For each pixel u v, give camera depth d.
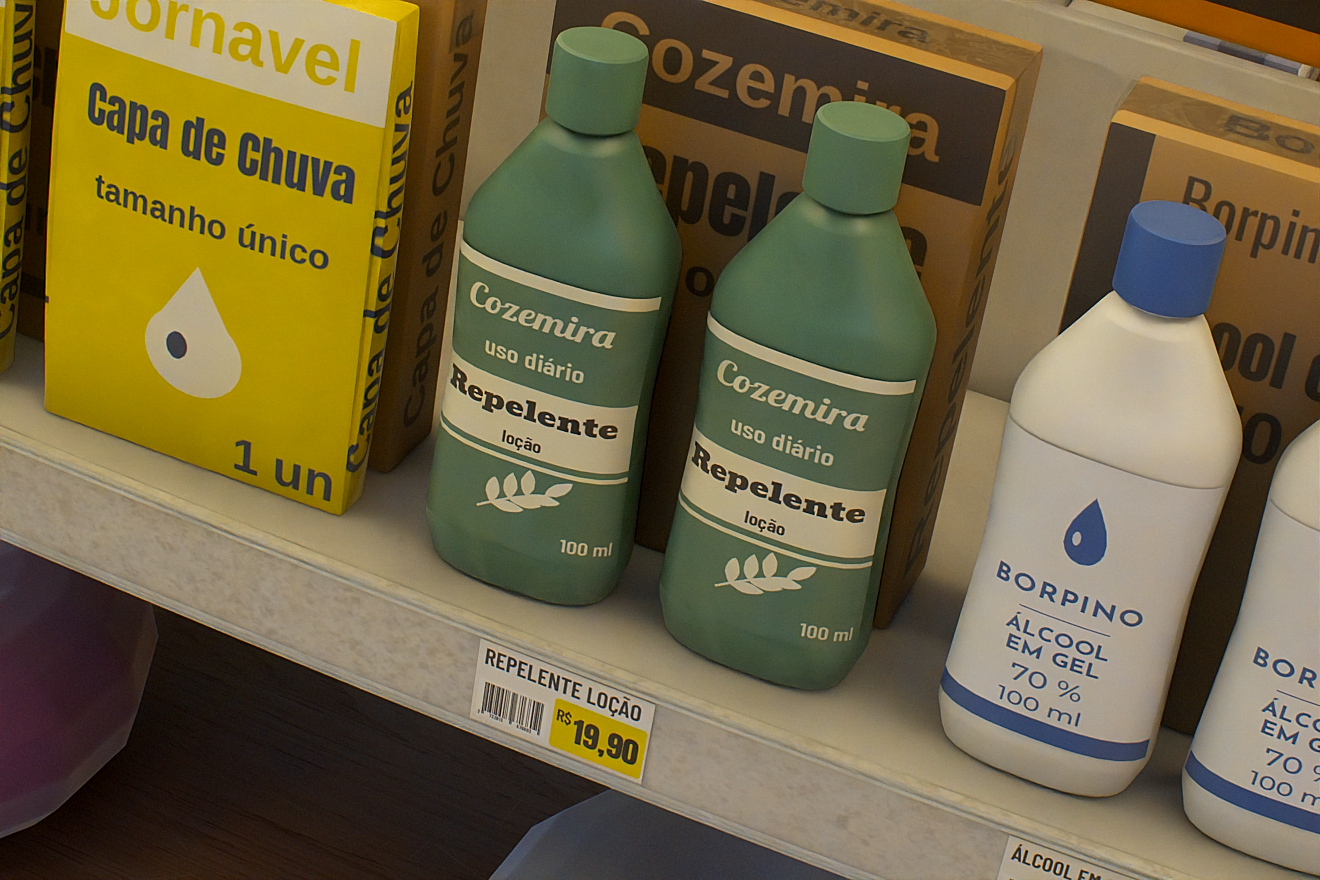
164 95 0.787
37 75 0.851
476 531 0.793
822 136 0.715
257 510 0.820
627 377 0.762
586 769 0.785
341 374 0.803
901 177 0.724
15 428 0.839
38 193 0.868
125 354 0.828
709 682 0.776
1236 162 0.719
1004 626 0.737
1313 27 0.881
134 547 0.827
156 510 0.818
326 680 1.098
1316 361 0.730
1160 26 1.843
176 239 0.803
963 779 0.751
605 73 0.731
